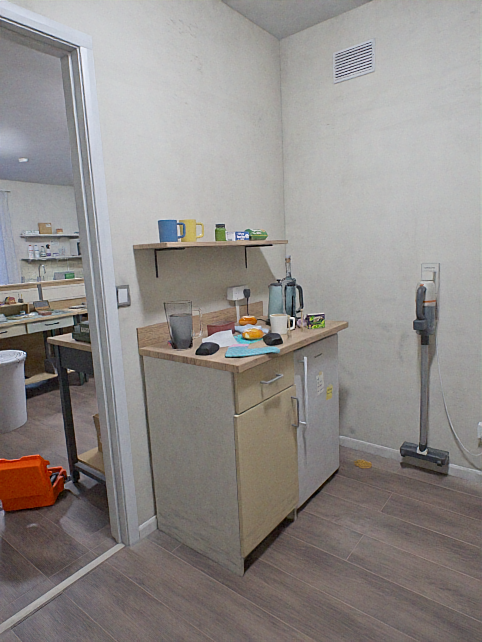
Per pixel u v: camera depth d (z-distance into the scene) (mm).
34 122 3814
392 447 2472
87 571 1700
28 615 1504
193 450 1696
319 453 2117
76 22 1508
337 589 1553
